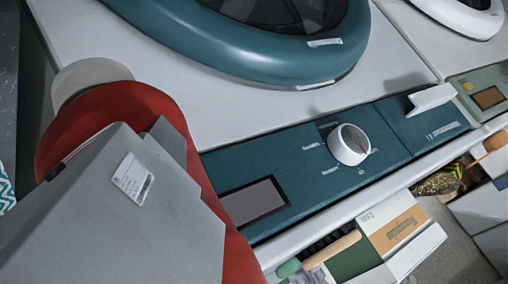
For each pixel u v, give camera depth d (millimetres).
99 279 67
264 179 399
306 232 390
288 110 481
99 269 68
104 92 199
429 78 697
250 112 449
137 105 192
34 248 60
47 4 402
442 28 853
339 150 458
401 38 734
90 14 421
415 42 752
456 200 1439
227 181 379
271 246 364
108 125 190
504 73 862
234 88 459
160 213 96
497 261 1383
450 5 829
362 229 561
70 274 62
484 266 1392
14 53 331
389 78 634
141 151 107
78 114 197
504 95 796
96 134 190
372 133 526
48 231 64
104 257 71
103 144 94
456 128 635
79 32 401
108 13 445
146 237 85
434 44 788
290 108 484
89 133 192
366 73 610
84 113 196
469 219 1419
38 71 425
